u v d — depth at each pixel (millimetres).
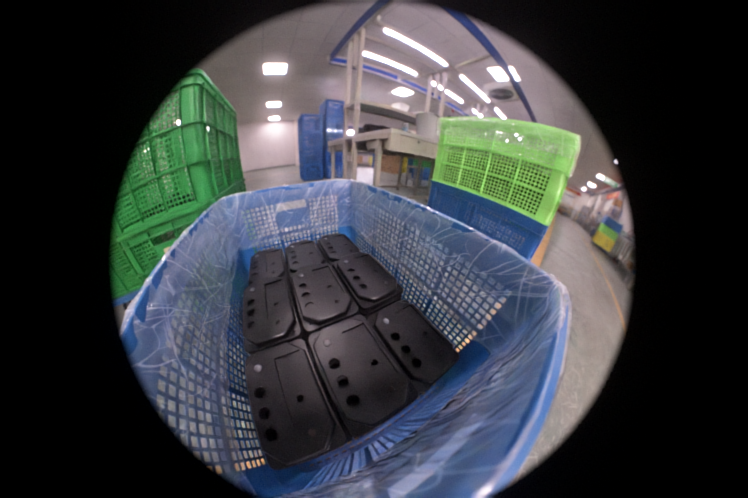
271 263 449
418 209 346
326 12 744
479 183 647
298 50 1628
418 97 4244
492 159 549
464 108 4227
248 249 508
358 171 5370
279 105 4794
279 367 204
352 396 199
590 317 536
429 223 330
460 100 1853
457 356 269
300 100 4672
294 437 126
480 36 471
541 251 1300
